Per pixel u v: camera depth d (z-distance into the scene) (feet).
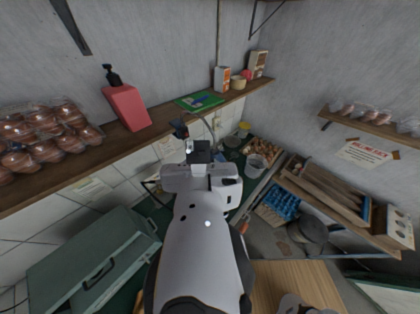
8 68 0.892
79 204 1.772
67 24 0.957
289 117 3.120
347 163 2.807
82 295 1.396
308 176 2.911
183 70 1.846
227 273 0.356
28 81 0.977
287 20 2.242
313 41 2.166
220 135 3.770
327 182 2.908
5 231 1.345
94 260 1.301
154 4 1.255
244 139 3.979
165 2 1.306
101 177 1.794
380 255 2.393
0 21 0.793
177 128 1.431
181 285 0.309
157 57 1.519
